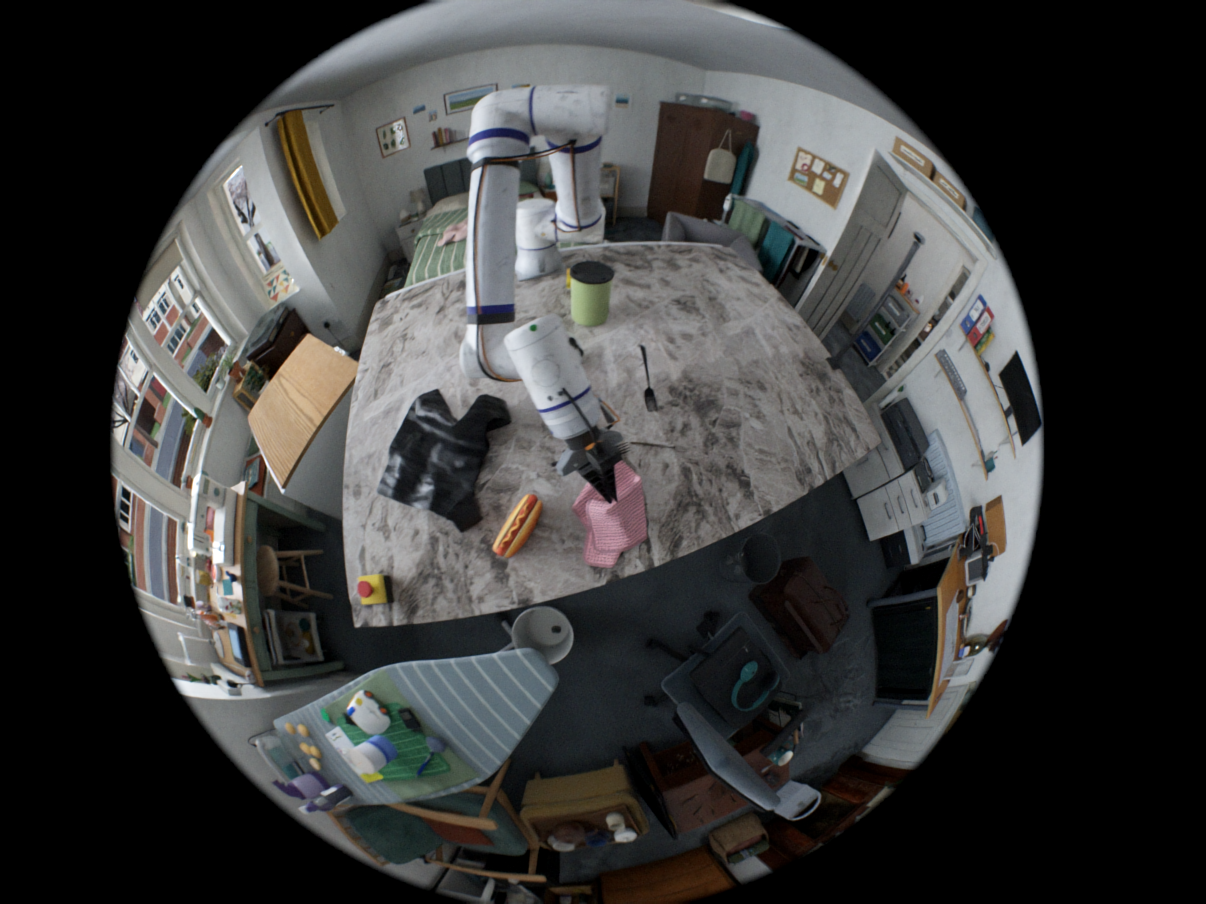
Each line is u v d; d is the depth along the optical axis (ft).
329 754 0.802
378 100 2.614
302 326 5.037
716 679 2.455
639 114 5.813
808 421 2.535
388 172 5.662
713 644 2.811
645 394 2.588
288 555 3.375
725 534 2.063
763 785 0.779
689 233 5.935
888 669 2.405
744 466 2.312
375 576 1.710
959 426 2.254
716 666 2.153
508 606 1.842
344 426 3.185
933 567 2.603
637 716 3.377
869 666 2.975
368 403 2.583
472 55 2.296
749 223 5.832
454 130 5.036
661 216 9.401
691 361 2.811
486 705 1.389
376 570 1.886
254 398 3.821
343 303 5.769
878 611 3.388
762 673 2.410
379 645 3.713
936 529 2.814
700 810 1.346
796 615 3.304
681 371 2.747
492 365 1.820
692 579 4.434
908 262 1.141
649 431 2.449
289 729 0.736
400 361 2.822
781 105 2.478
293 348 4.728
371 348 2.948
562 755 3.010
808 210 4.665
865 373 6.860
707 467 2.309
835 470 2.286
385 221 7.433
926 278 3.174
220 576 1.711
